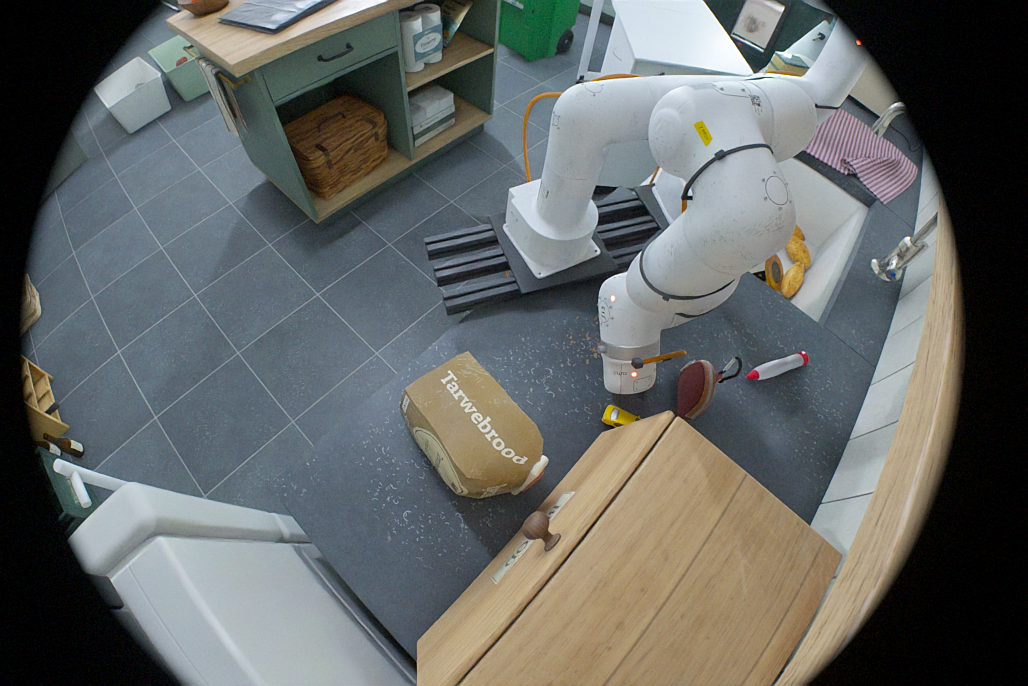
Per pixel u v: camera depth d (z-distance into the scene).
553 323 0.680
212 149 2.156
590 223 0.640
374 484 0.546
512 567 0.412
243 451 1.414
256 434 1.446
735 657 0.312
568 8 2.511
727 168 0.292
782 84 0.322
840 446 0.602
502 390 0.499
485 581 0.443
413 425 0.496
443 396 0.478
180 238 1.848
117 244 1.817
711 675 0.305
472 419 0.467
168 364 1.547
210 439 1.424
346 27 1.254
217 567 0.323
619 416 0.586
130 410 1.447
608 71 1.813
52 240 1.819
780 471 0.581
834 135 1.020
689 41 1.573
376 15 1.300
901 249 0.716
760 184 0.285
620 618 0.327
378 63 1.648
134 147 2.164
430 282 1.798
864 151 1.003
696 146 0.309
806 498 0.562
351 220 1.942
